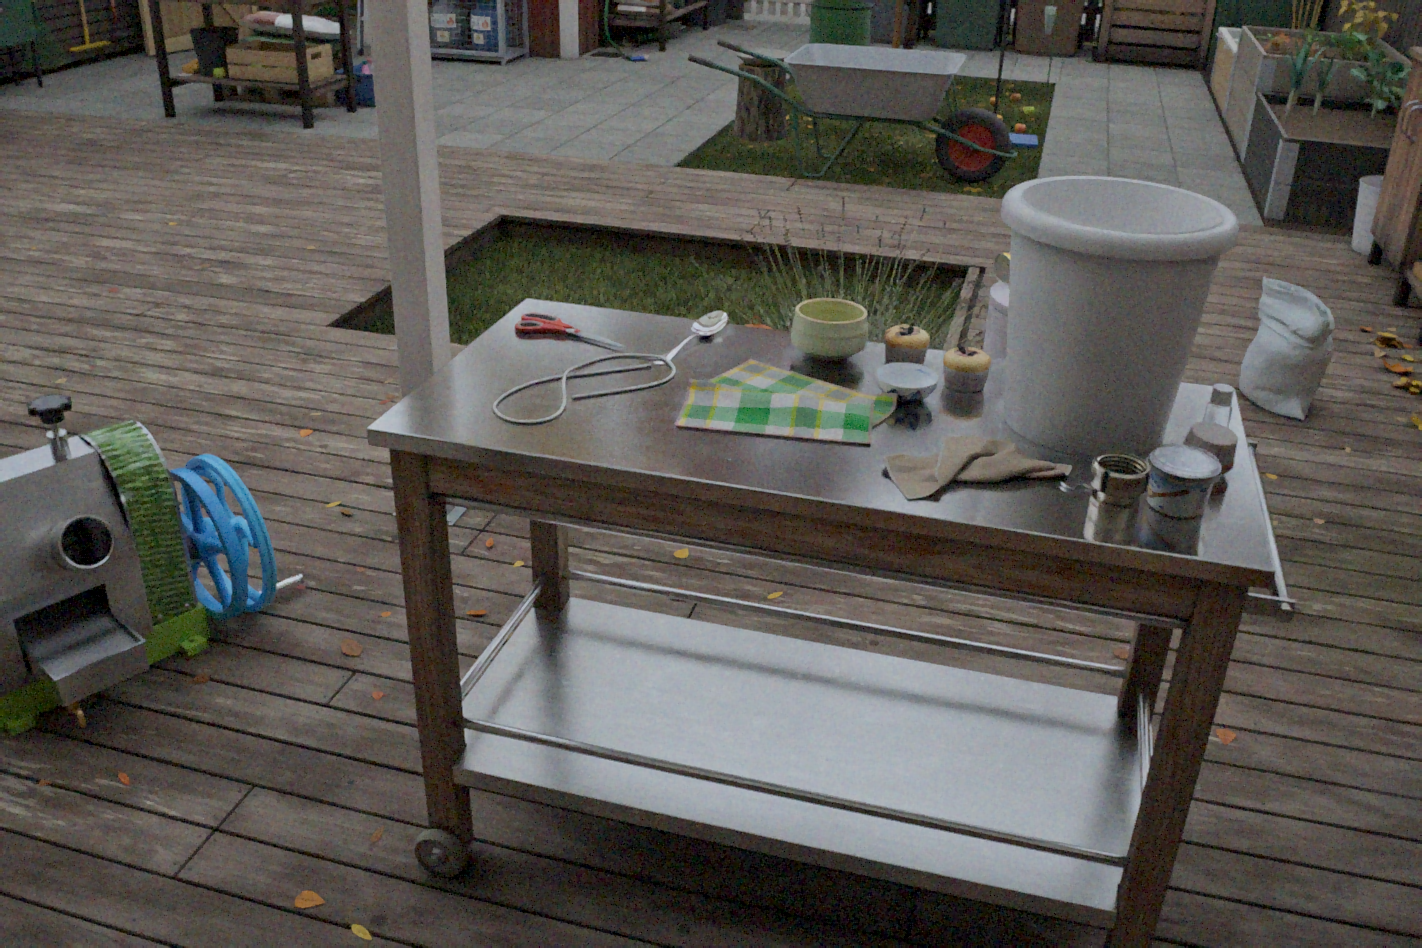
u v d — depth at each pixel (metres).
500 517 3.188
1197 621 1.534
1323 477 3.495
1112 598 1.558
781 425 1.768
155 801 2.238
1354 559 3.097
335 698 2.518
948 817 1.931
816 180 6.374
